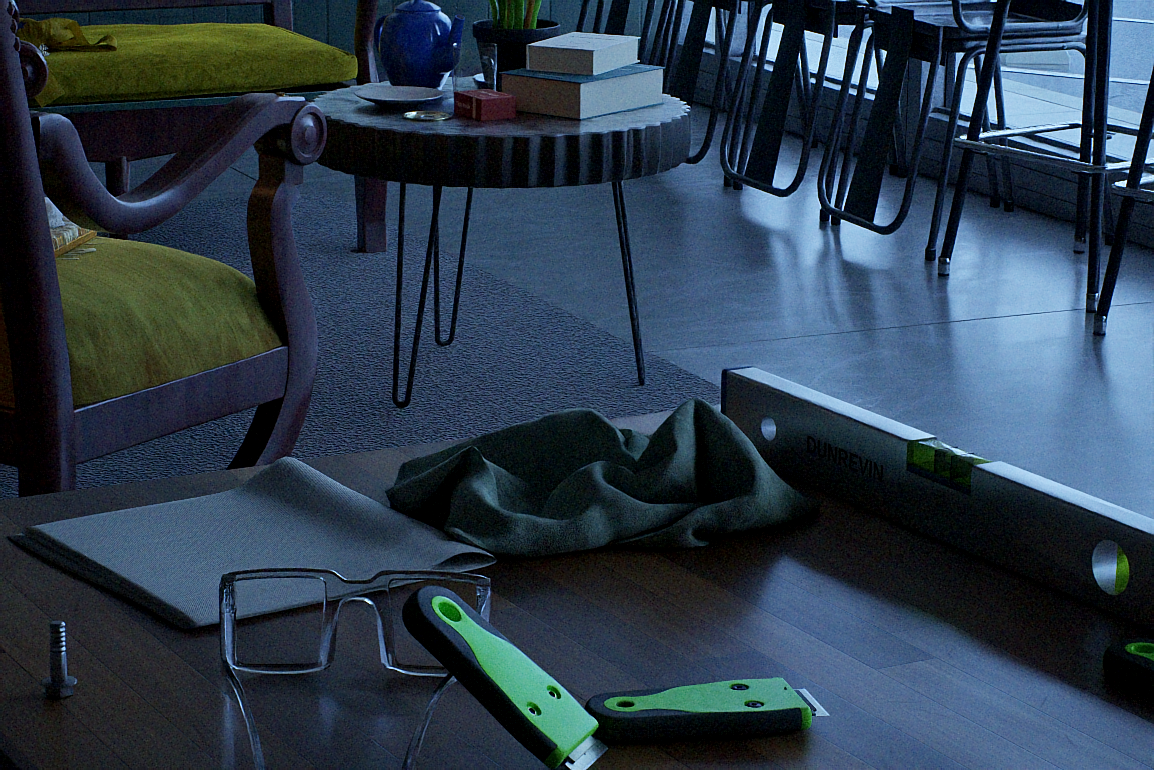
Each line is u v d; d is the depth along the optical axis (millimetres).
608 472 1707
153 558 1636
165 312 3732
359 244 6065
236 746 1378
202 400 3759
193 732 1395
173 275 3803
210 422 4750
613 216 6517
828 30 6432
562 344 5298
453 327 5264
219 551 1653
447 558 1626
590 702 1403
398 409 4844
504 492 1745
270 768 1353
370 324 5429
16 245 3432
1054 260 6125
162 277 3788
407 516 1701
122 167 5791
